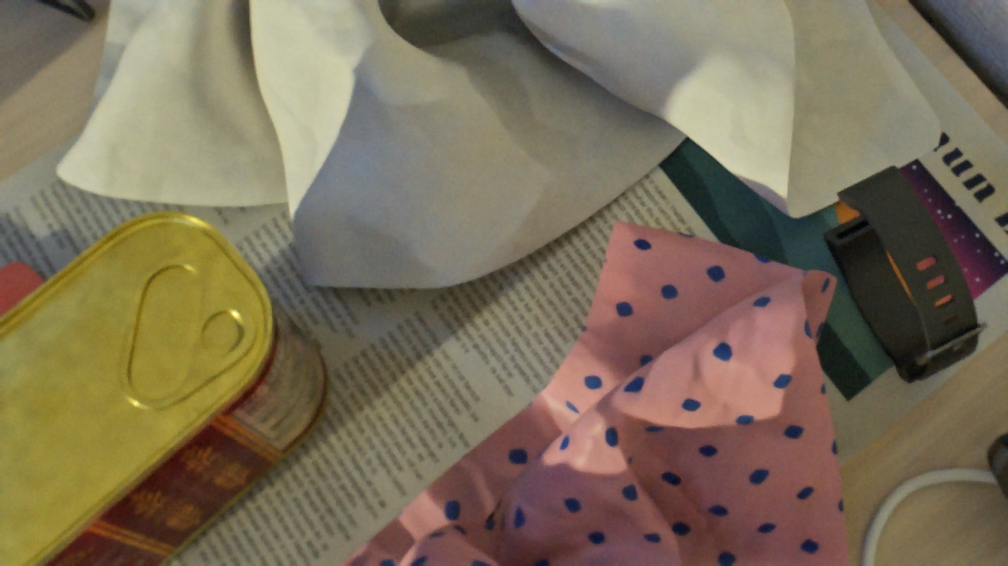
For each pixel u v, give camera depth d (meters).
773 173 0.449
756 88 0.436
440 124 0.433
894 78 0.501
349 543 0.438
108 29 0.499
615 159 0.480
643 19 0.433
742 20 0.441
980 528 0.443
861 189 0.422
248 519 0.441
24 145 0.489
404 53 0.430
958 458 0.451
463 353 0.462
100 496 0.366
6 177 0.484
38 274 0.471
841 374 0.461
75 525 0.360
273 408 0.407
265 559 0.436
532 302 0.469
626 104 0.489
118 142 0.448
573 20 0.436
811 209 0.476
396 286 0.452
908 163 0.490
